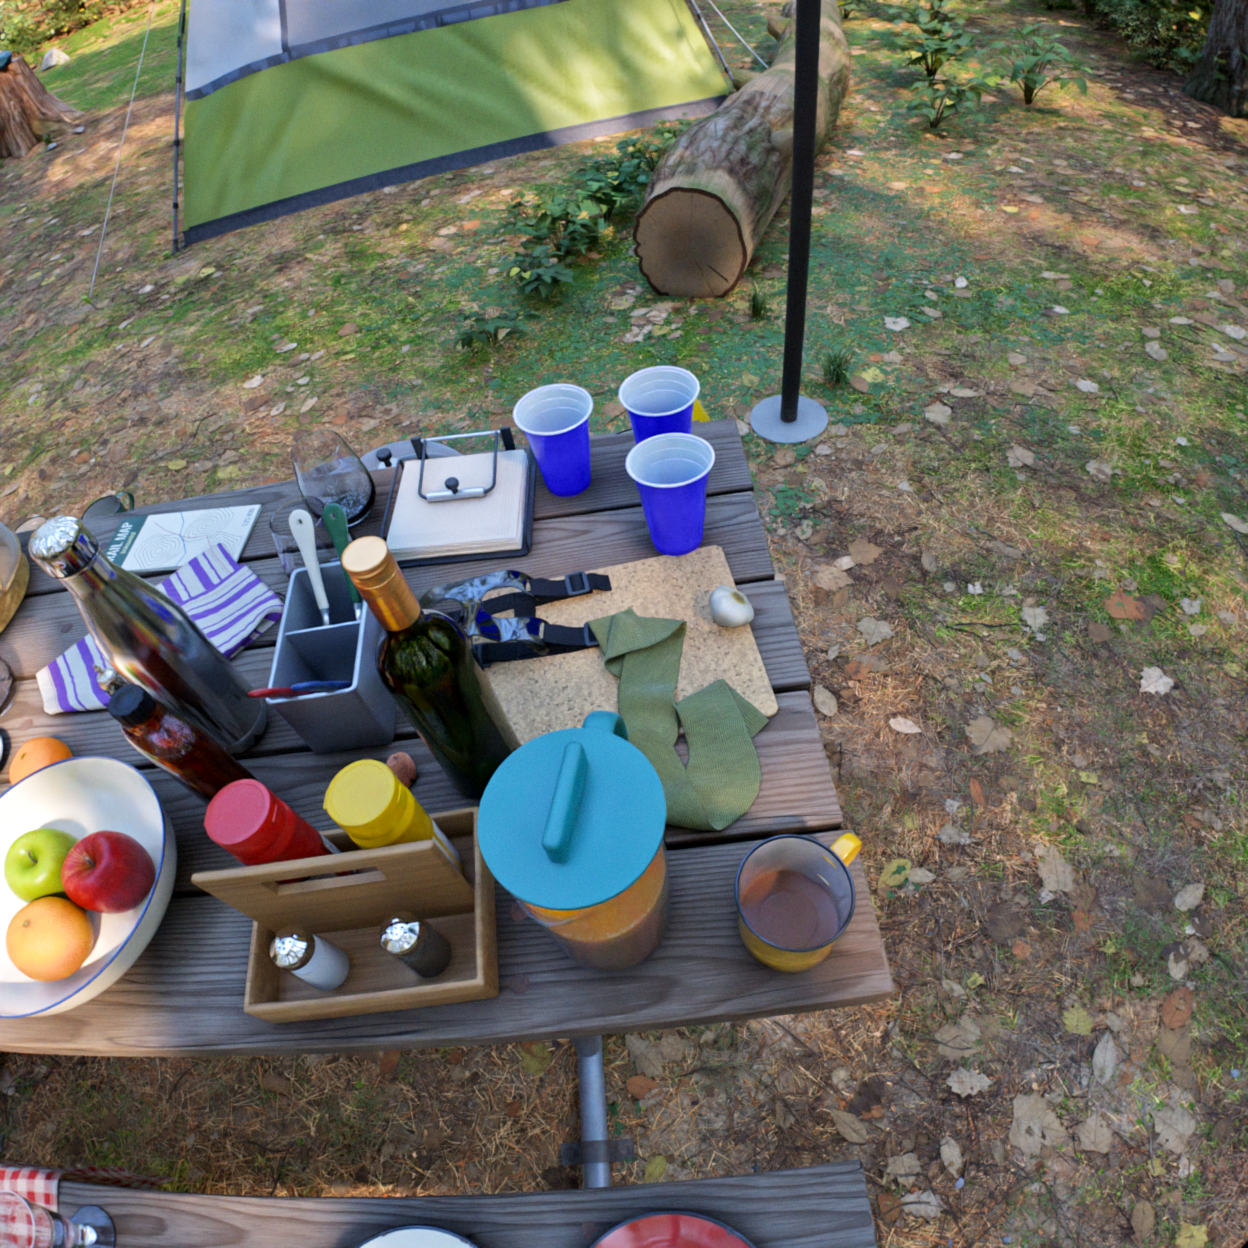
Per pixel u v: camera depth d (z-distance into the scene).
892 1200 1.041
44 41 11.710
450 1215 0.753
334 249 3.229
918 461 1.979
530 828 0.464
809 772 0.692
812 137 1.531
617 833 0.456
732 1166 1.099
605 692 0.766
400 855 0.529
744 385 2.263
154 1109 1.225
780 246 2.758
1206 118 3.296
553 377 2.404
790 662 0.767
